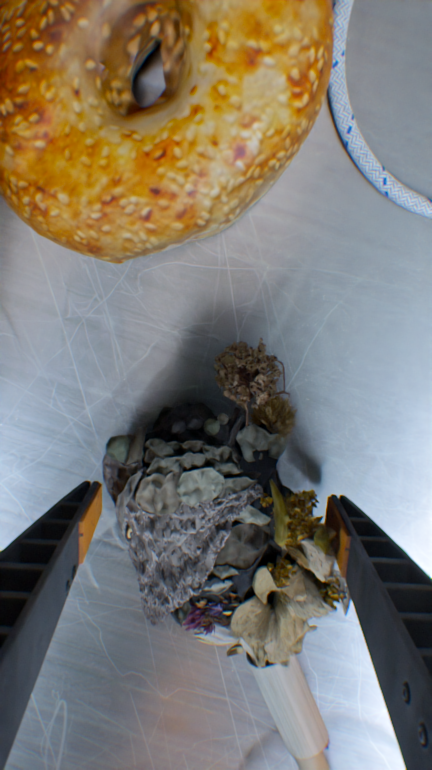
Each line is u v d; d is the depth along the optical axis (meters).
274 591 0.175
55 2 0.133
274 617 0.170
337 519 0.165
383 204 0.172
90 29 0.136
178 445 0.155
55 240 0.155
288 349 0.182
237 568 0.168
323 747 0.193
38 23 0.135
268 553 0.172
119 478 0.174
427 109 0.166
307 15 0.132
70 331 0.183
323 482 0.192
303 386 0.185
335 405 0.186
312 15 0.133
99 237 0.149
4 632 0.106
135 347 0.184
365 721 0.211
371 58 0.164
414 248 0.174
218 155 0.139
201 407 0.163
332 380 0.184
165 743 0.216
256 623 0.171
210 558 0.166
